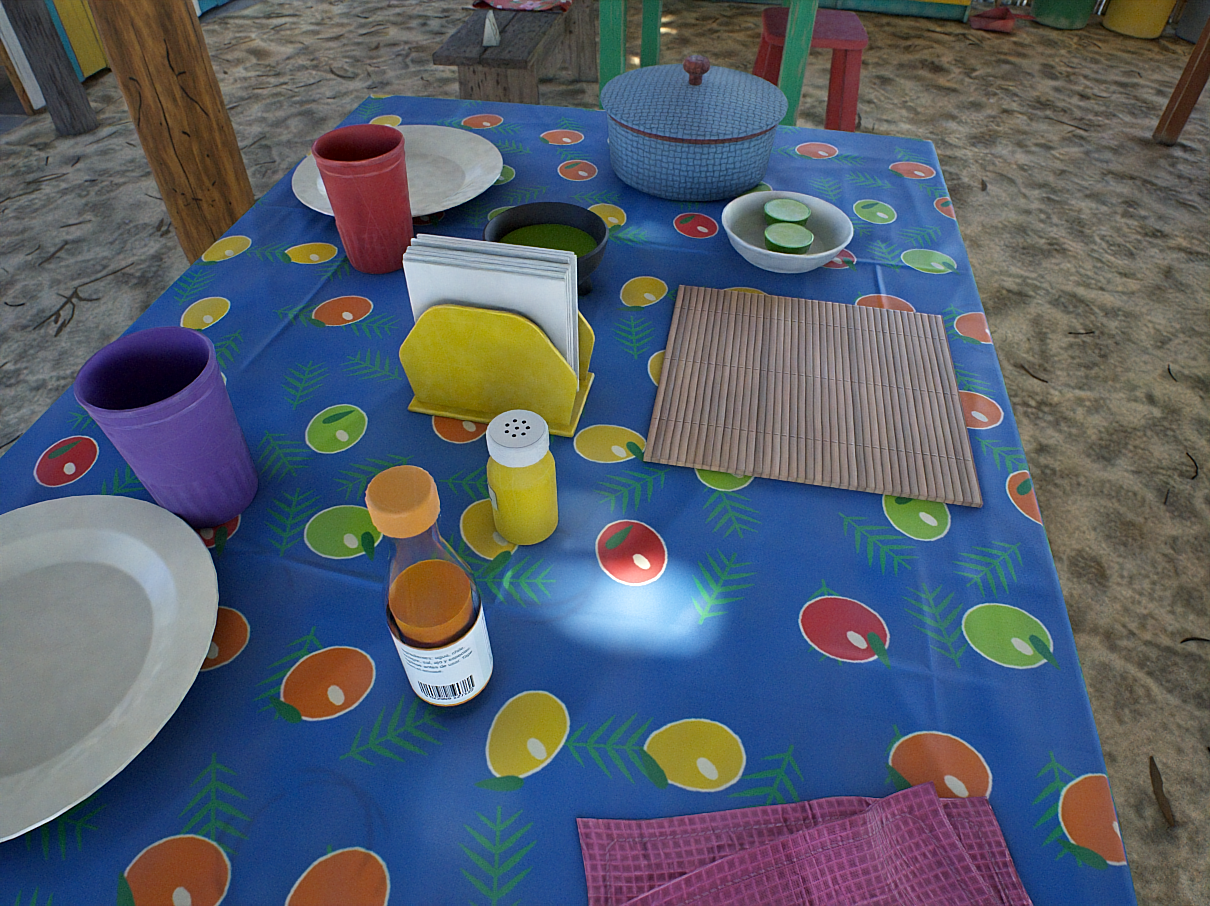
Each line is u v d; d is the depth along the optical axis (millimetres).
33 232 2237
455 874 352
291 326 651
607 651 436
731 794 379
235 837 362
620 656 434
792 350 624
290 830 365
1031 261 2139
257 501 513
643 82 808
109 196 2388
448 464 538
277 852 357
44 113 2887
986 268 2108
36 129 2775
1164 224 2308
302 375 605
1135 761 1130
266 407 579
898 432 557
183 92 1383
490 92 2222
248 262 723
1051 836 363
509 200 808
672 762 391
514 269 490
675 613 454
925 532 497
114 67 1340
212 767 386
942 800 375
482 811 373
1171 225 2305
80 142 2702
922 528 499
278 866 353
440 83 3047
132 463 447
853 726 405
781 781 384
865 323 651
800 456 539
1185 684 1224
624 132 781
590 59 2989
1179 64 3415
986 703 413
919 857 354
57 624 440
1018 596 462
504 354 524
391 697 415
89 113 2752
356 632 443
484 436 558
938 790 380
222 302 676
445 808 374
